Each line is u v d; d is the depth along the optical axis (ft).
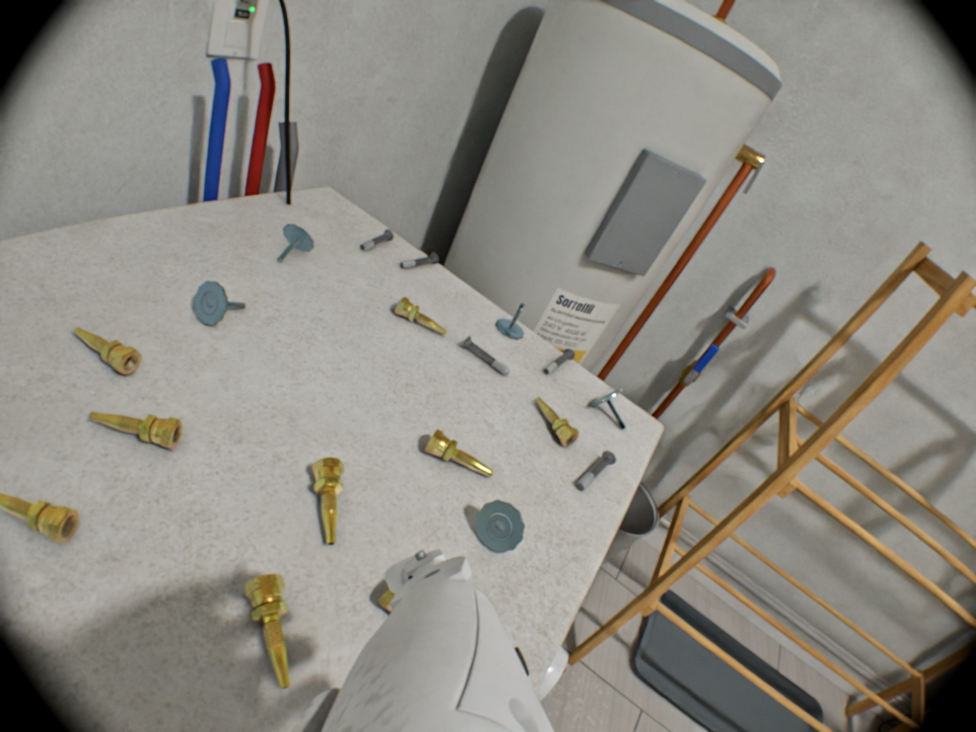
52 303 1.147
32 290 1.146
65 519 0.764
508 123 2.903
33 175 1.402
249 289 1.507
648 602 3.334
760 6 3.134
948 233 3.041
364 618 0.922
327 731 0.176
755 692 4.275
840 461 3.986
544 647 1.019
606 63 2.348
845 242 3.426
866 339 3.574
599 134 2.506
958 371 3.288
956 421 3.399
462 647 0.211
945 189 2.957
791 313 3.801
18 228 1.455
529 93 2.713
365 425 1.287
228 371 1.236
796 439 3.091
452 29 2.658
